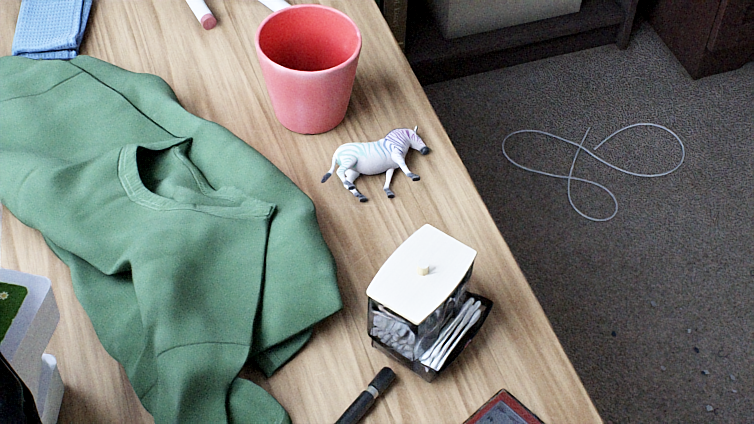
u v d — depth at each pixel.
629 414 1.792
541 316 0.976
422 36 2.288
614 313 1.929
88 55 1.200
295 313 0.938
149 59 1.198
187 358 0.865
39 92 1.075
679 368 1.854
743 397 1.819
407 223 1.046
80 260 0.968
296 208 0.992
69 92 1.081
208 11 1.230
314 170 1.090
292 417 0.901
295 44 1.135
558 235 2.048
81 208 0.977
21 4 1.229
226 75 1.183
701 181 2.150
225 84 1.173
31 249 1.015
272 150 1.108
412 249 0.930
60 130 1.049
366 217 1.050
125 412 0.901
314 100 1.075
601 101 2.299
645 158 2.189
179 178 1.020
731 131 2.247
